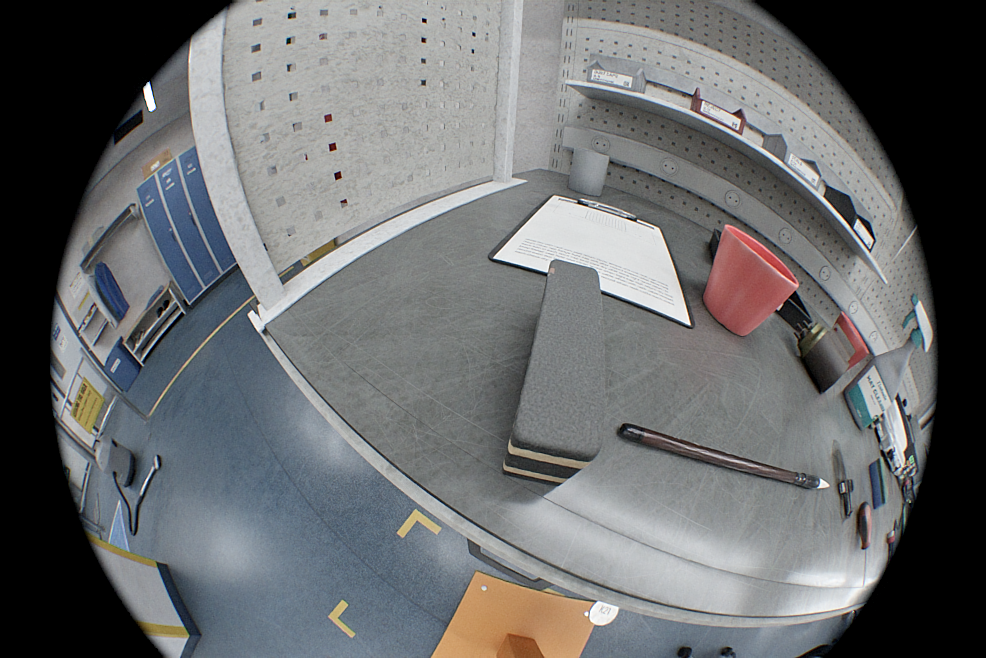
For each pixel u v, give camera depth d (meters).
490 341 0.182
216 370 1.101
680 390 0.160
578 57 0.316
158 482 0.491
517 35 0.196
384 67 0.147
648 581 0.084
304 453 0.888
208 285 1.674
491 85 0.287
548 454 0.086
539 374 0.096
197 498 0.584
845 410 0.131
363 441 0.139
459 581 0.656
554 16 0.235
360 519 0.760
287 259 0.213
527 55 0.388
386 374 0.161
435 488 0.118
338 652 0.379
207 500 0.605
